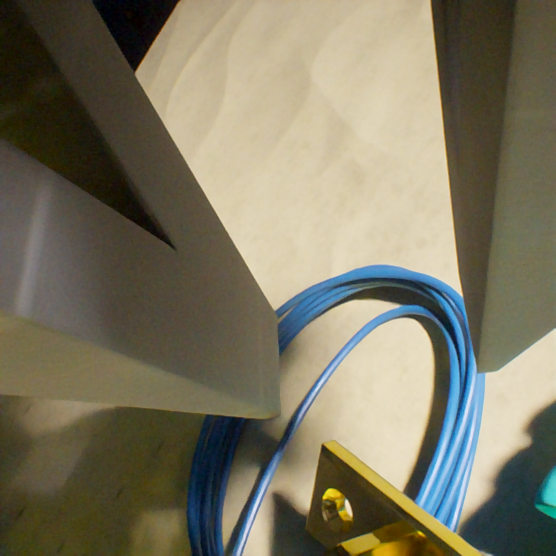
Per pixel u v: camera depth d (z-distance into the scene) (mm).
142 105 63
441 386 195
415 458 192
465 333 186
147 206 59
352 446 206
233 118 305
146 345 53
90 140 56
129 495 259
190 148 318
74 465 287
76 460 287
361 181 243
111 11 1903
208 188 298
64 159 57
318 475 162
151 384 57
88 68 56
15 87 54
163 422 262
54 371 51
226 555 221
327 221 246
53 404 312
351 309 225
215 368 62
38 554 281
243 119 300
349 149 253
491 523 172
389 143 241
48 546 278
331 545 161
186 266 62
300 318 227
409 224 223
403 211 226
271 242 261
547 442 171
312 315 227
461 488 178
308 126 272
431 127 232
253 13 326
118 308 51
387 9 268
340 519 161
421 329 206
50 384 53
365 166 244
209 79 329
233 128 303
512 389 181
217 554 218
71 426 298
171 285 59
